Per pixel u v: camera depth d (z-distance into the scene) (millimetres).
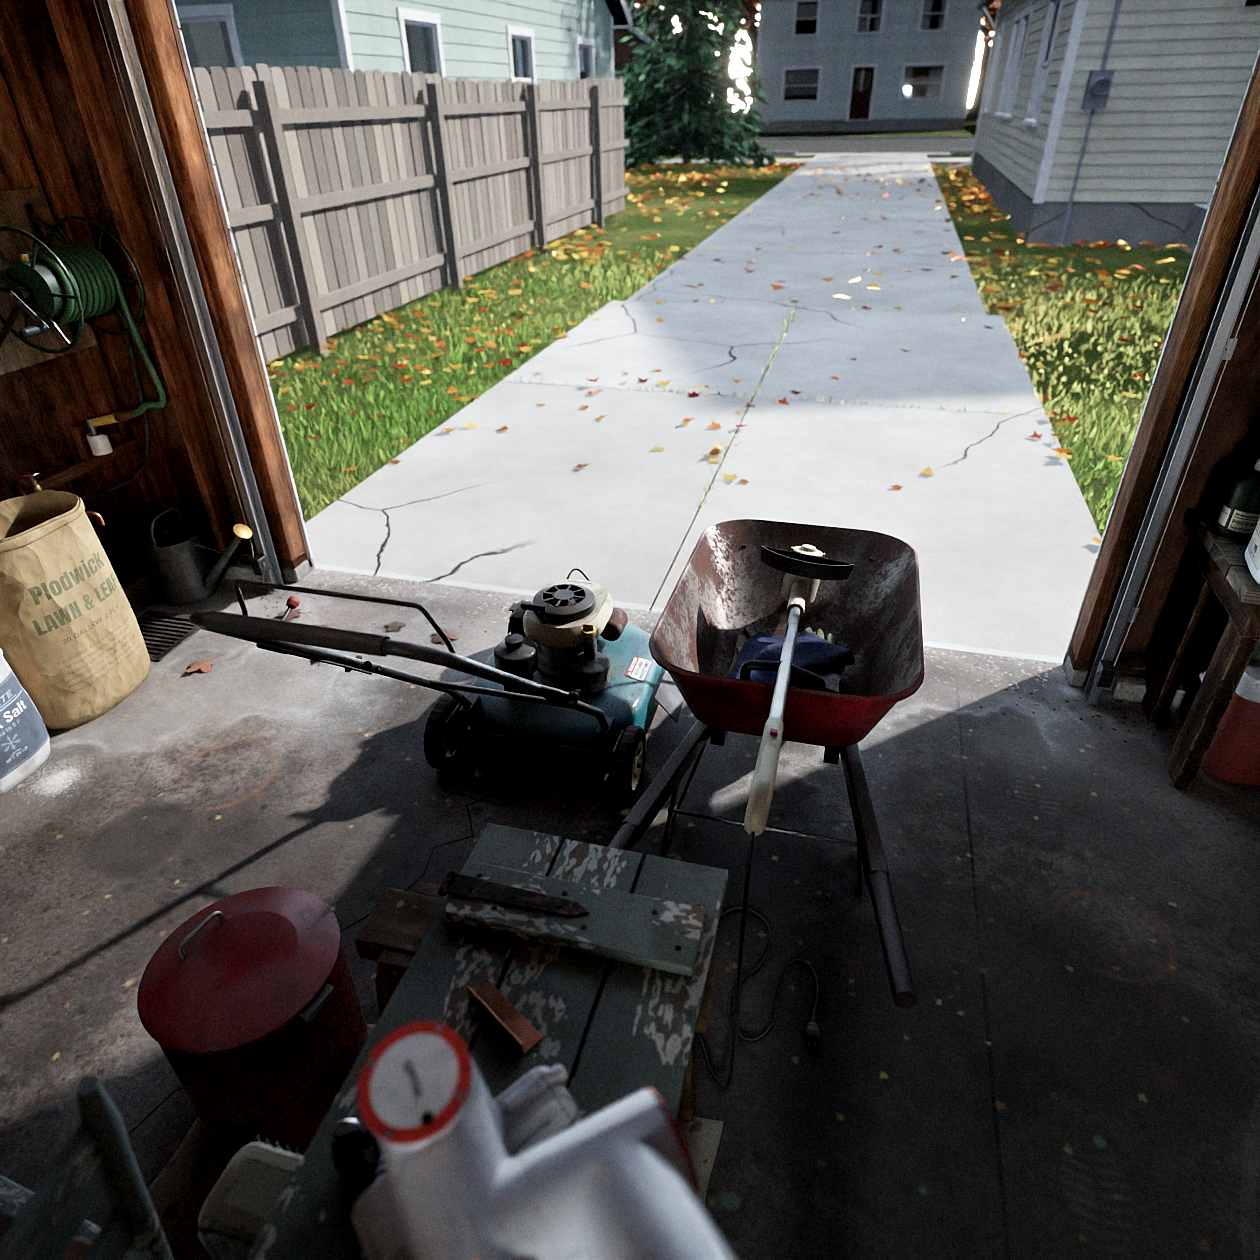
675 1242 485
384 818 2161
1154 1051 1602
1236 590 1934
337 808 2195
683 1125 1502
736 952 1804
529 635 2274
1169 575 2410
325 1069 1391
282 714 2537
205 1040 1250
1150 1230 1351
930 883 1950
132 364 2808
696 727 1910
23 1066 1619
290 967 1343
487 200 8754
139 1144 1494
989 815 2129
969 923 1855
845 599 2200
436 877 1994
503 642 2242
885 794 2199
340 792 2246
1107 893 1916
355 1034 1467
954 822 2111
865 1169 1436
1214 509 2285
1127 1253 1325
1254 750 2132
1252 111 1795
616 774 2078
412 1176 547
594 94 11176
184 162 2461
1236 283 1862
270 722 2506
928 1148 1463
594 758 2148
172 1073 1602
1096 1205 1383
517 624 2406
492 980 992
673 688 2382
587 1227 527
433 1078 581
